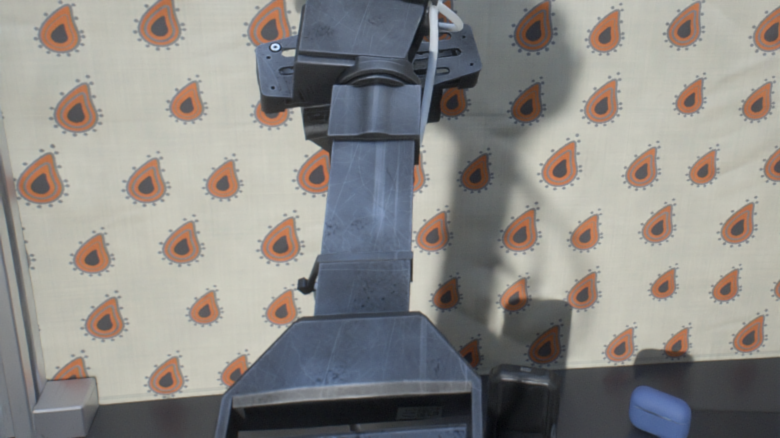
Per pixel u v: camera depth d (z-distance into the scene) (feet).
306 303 3.022
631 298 3.233
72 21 2.531
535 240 3.069
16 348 2.761
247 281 2.953
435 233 2.994
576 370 3.309
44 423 2.890
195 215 2.828
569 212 3.045
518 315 3.183
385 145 1.591
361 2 1.770
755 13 2.855
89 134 2.670
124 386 3.036
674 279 3.229
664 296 3.253
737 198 3.131
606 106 2.905
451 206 2.963
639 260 3.172
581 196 3.027
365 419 1.335
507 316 3.177
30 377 2.850
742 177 3.100
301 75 1.673
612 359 3.331
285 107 2.140
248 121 2.731
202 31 2.599
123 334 2.957
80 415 2.901
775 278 3.300
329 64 1.661
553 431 2.774
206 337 3.012
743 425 3.147
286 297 3.001
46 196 2.726
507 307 3.162
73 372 2.983
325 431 3.005
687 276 3.233
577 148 2.951
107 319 2.925
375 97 1.638
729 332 3.368
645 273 3.198
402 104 1.644
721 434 3.106
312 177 2.840
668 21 2.818
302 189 2.851
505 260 3.082
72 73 2.590
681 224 3.138
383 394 1.290
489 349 3.222
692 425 3.128
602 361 3.327
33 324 2.855
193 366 3.049
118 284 2.882
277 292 2.987
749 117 3.007
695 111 2.965
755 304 3.334
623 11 2.780
